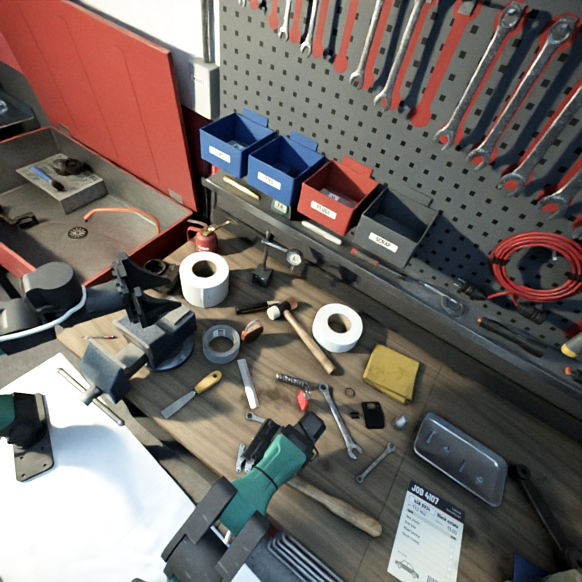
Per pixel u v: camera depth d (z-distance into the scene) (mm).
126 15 1084
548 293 773
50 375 945
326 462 924
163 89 1041
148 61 999
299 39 803
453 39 651
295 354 1110
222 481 479
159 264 1196
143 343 867
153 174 1409
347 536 830
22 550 726
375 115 809
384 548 826
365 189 935
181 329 987
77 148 1615
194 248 1326
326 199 841
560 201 669
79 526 759
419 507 889
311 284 1300
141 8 1038
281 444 623
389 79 710
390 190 896
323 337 1107
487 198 782
